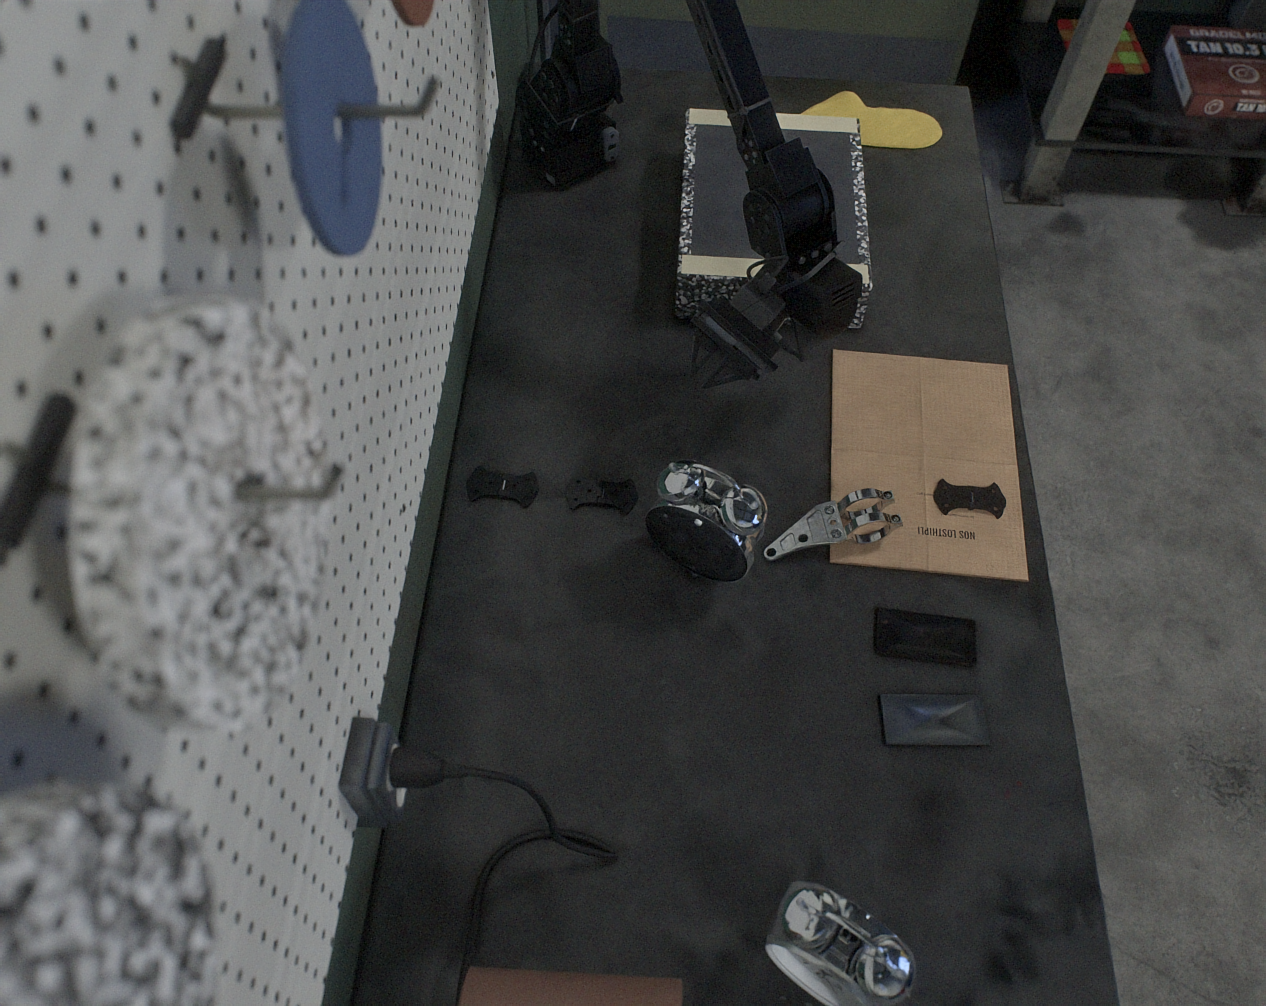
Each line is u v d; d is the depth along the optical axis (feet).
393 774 2.592
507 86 4.888
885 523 3.896
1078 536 7.386
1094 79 8.110
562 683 3.547
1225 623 7.060
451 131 3.357
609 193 4.792
